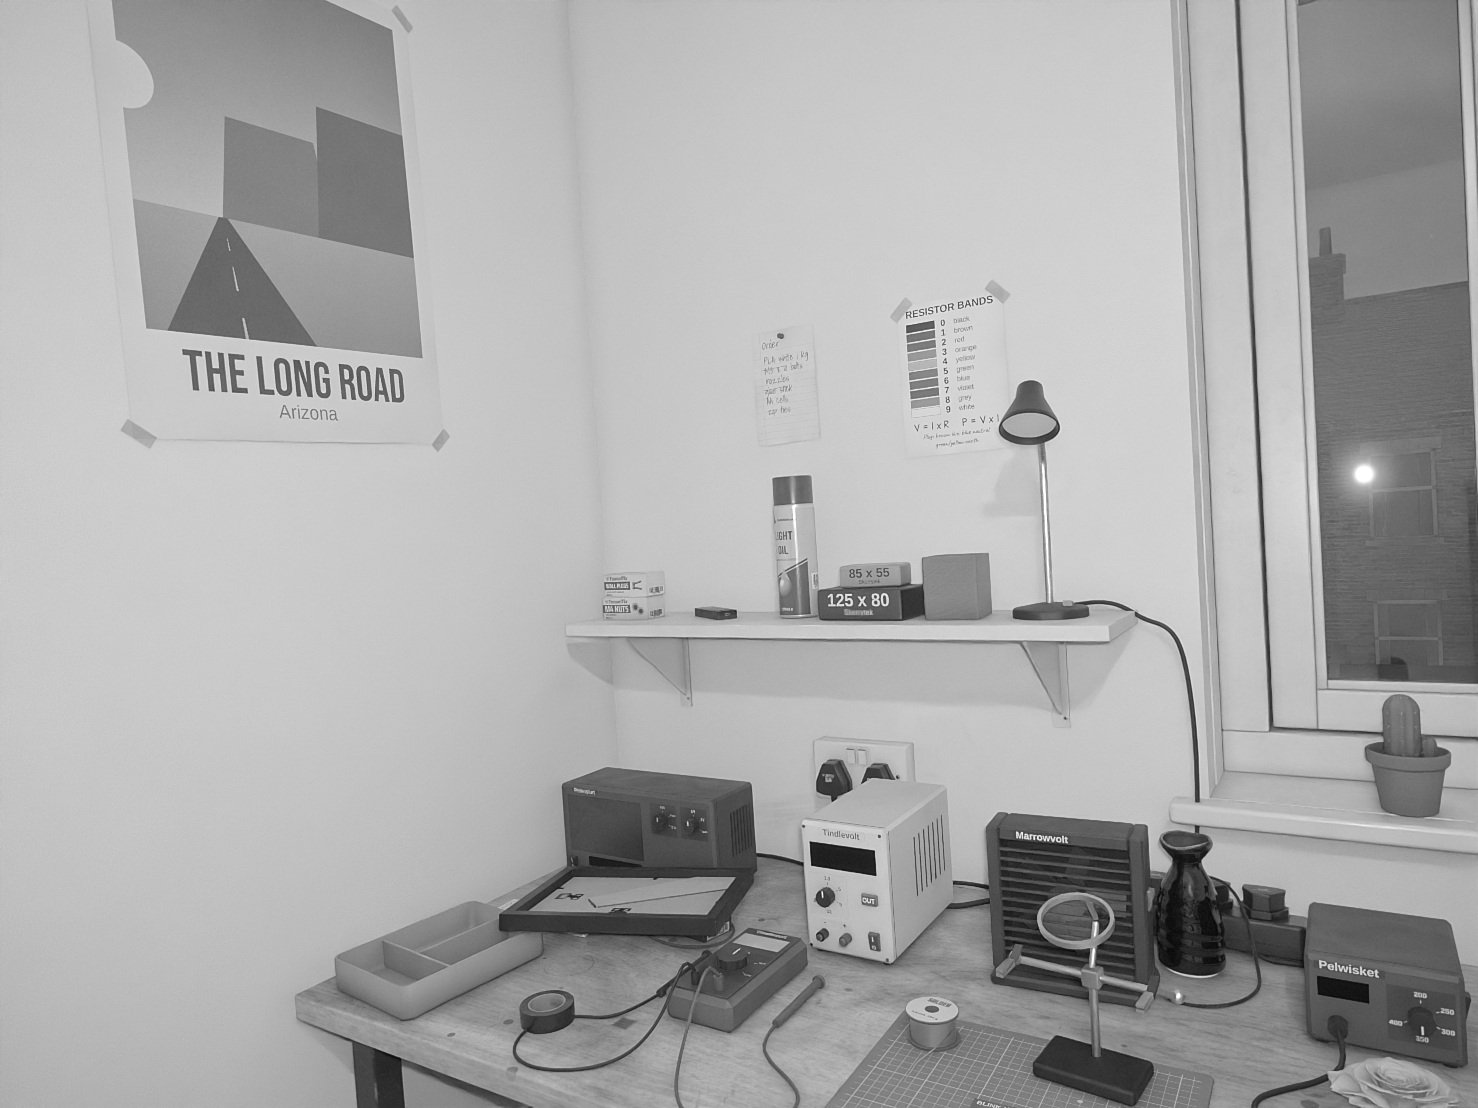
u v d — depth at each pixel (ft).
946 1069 2.935
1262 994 3.275
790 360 4.751
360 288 4.175
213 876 3.562
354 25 4.206
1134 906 3.263
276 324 3.843
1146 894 3.275
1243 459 4.099
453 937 3.887
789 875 4.659
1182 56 3.954
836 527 4.677
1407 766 3.447
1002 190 4.153
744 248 4.860
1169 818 3.944
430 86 4.549
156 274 3.465
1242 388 4.085
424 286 4.466
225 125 3.698
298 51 3.973
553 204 5.227
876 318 4.500
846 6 4.487
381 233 4.276
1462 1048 2.759
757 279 4.830
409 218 4.408
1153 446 3.892
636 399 5.284
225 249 3.680
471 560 4.652
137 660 3.369
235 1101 3.599
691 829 4.377
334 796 3.990
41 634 3.127
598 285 5.379
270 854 3.749
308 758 3.899
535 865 4.934
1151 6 3.799
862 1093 2.840
